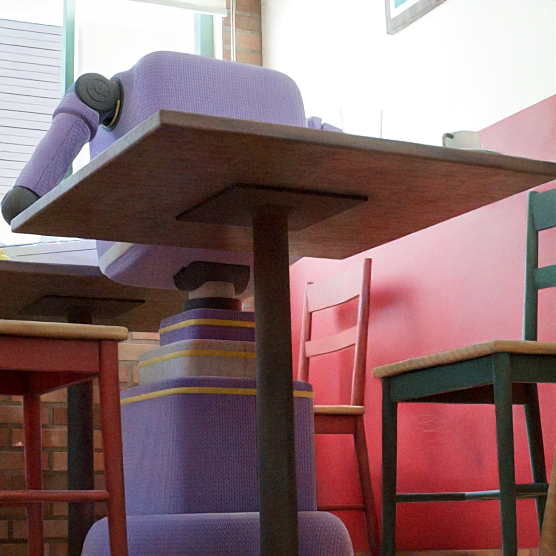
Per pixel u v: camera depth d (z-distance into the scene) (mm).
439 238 3418
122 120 2910
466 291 3294
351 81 3887
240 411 2703
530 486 2321
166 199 2354
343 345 3666
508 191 2369
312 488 2772
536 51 3093
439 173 2237
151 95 2807
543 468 2794
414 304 3506
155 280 2937
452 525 3279
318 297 3840
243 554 2533
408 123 3589
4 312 3451
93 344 2059
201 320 2785
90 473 3286
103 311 3431
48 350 2020
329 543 2657
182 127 1949
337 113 3952
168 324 2874
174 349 2760
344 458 3784
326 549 2637
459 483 3265
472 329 3260
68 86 4177
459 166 2197
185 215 2442
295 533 2297
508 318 3131
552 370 2403
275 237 2387
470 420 3242
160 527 2573
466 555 3216
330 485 3846
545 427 2977
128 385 4014
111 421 2037
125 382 4011
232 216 2460
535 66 3094
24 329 1988
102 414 2043
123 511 2015
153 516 2611
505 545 2268
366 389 3699
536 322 2855
